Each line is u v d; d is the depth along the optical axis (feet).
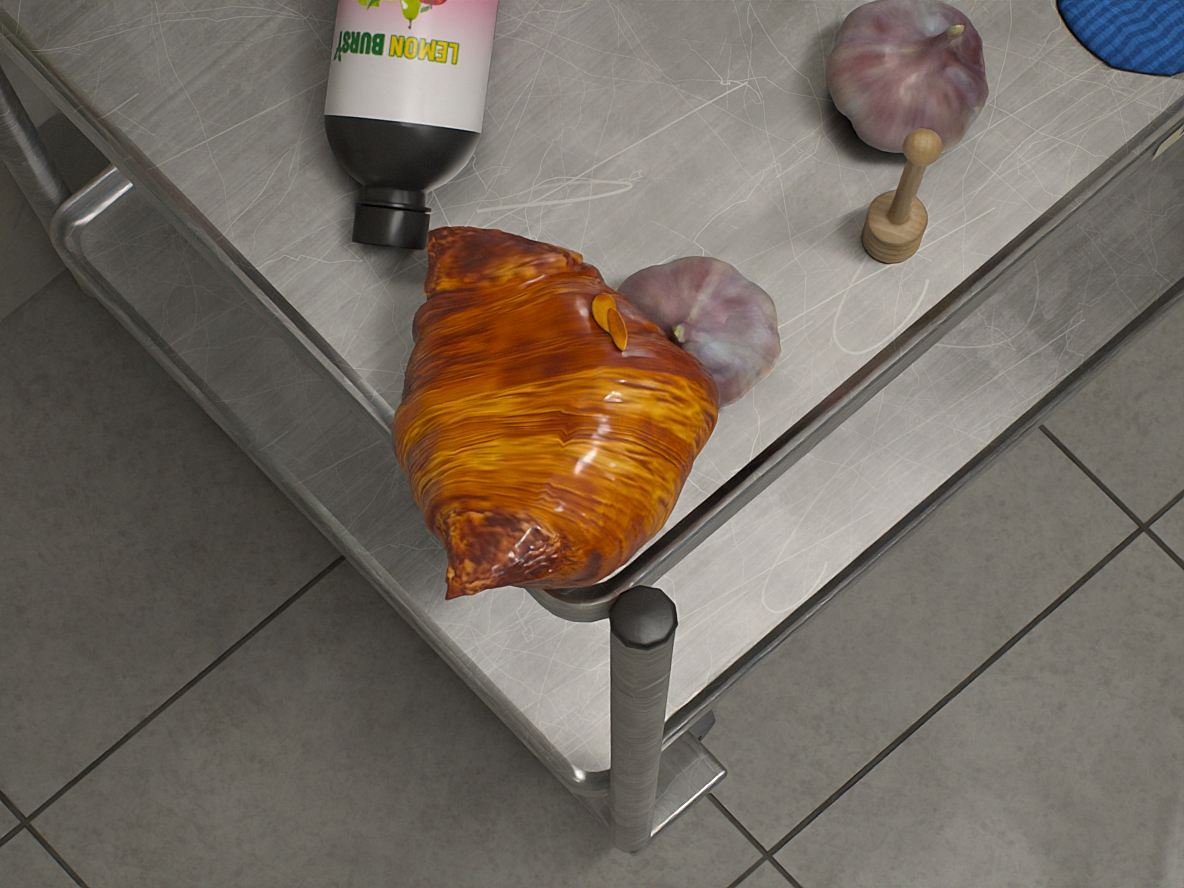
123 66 3.810
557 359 3.441
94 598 6.394
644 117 3.794
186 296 5.617
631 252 3.757
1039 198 3.770
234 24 3.822
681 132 3.790
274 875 6.269
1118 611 6.382
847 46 3.696
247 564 6.408
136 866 6.274
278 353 5.593
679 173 3.779
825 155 3.783
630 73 3.807
